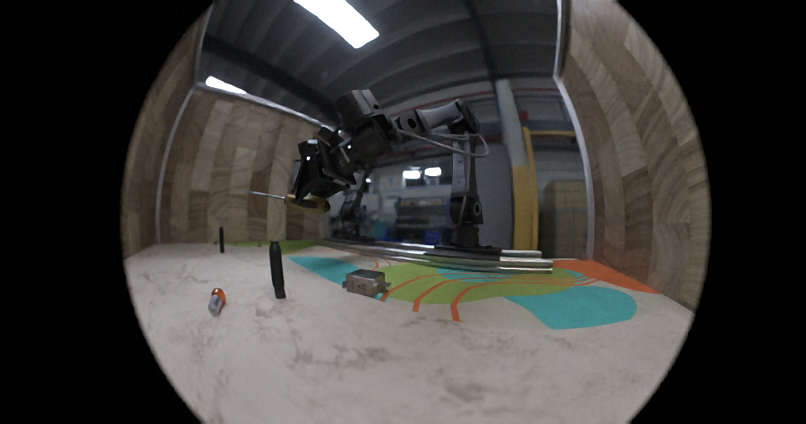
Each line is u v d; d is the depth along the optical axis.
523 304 0.188
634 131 0.100
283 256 0.408
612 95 0.125
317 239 0.706
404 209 6.098
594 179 0.319
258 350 0.071
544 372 0.066
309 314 0.157
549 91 4.492
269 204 0.629
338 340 0.123
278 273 0.175
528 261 0.321
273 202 0.648
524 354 0.095
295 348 0.094
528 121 3.585
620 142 0.159
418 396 0.069
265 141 0.567
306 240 0.814
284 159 0.681
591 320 0.100
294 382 0.058
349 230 0.666
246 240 0.517
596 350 0.057
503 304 0.199
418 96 7.606
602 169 0.265
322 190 0.325
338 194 8.088
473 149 0.451
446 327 0.158
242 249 0.390
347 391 0.066
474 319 0.171
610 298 0.119
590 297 0.148
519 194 1.391
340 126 0.307
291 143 0.703
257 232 0.571
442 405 0.060
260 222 0.586
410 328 0.157
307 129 0.775
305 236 0.816
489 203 1.682
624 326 0.056
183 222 0.220
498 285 0.274
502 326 0.147
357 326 0.152
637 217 0.135
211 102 0.234
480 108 6.107
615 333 0.058
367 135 0.256
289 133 0.680
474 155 0.307
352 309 0.189
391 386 0.078
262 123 0.528
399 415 0.053
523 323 0.144
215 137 0.320
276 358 0.073
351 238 0.654
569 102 0.347
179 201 0.197
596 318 0.098
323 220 0.926
